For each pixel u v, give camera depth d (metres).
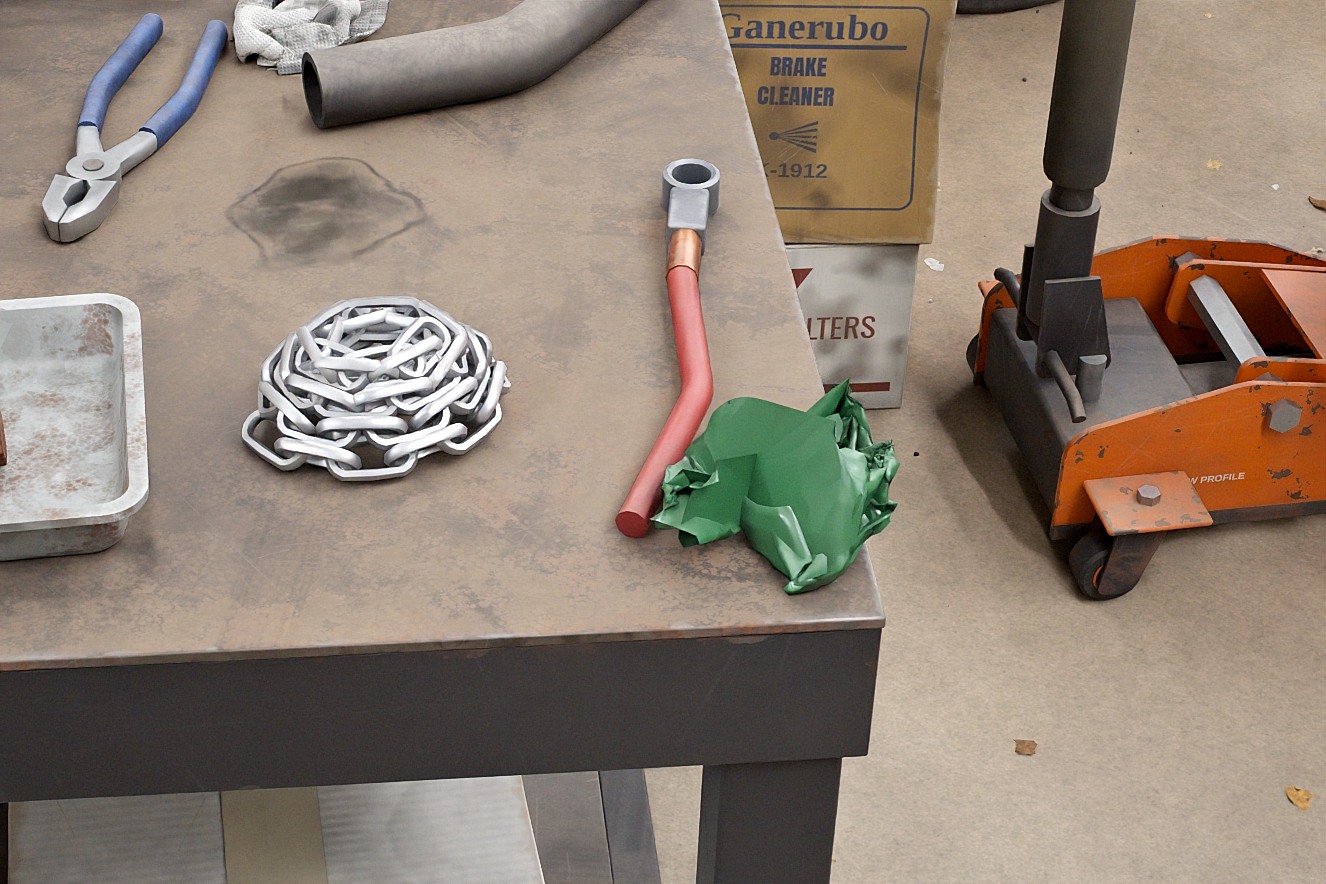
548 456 1.097
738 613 1.023
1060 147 1.992
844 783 1.919
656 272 1.209
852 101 2.090
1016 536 2.152
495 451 1.099
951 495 2.192
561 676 1.024
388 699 1.021
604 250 1.222
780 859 1.111
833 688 1.044
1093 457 2.060
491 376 1.122
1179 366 2.181
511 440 1.105
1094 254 2.210
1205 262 2.193
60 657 0.989
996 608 2.079
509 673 1.020
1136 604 2.089
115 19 1.382
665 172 1.244
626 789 1.672
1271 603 2.096
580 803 1.654
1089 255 2.056
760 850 1.106
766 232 1.239
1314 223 2.550
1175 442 2.068
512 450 1.100
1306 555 2.145
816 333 2.227
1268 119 2.706
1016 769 1.936
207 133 1.293
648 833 1.642
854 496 1.018
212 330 1.161
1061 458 2.061
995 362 2.219
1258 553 2.145
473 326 1.170
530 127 1.308
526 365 1.148
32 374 1.126
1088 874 1.855
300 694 1.014
